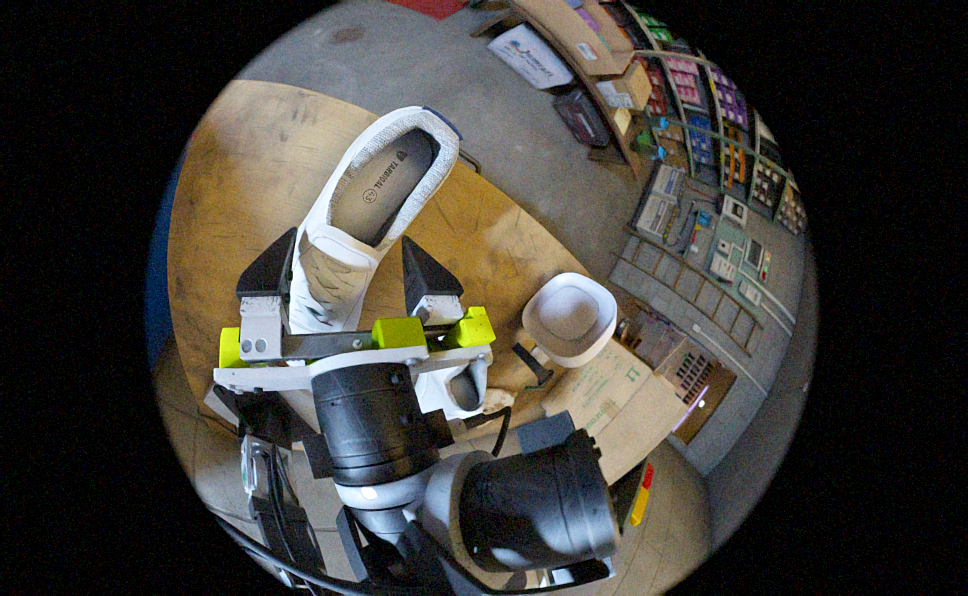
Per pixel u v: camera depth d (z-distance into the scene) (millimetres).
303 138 116
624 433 511
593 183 1496
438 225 249
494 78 728
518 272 358
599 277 2300
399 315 286
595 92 608
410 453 73
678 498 592
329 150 140
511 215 292
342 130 134
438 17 331
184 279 73
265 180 114
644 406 496
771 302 742
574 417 664
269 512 71
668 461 1024
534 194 1294
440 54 533
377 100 587
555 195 1380
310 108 99
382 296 259
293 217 154
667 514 465
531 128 1010
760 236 837
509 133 979
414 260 135
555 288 408
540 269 382
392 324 97
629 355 586
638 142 888
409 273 141
